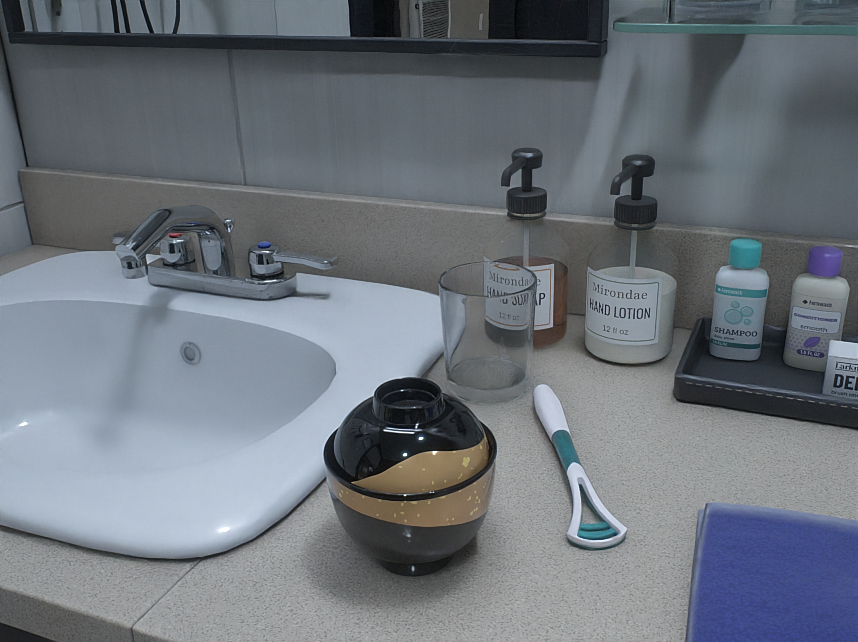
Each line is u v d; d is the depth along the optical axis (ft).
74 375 2.986
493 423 2.193
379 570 1.706
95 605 1.641
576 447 2.081
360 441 1.565
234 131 3.099
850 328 2.472
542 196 2.460
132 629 1.588
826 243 2.417
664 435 2.118
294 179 3.075
